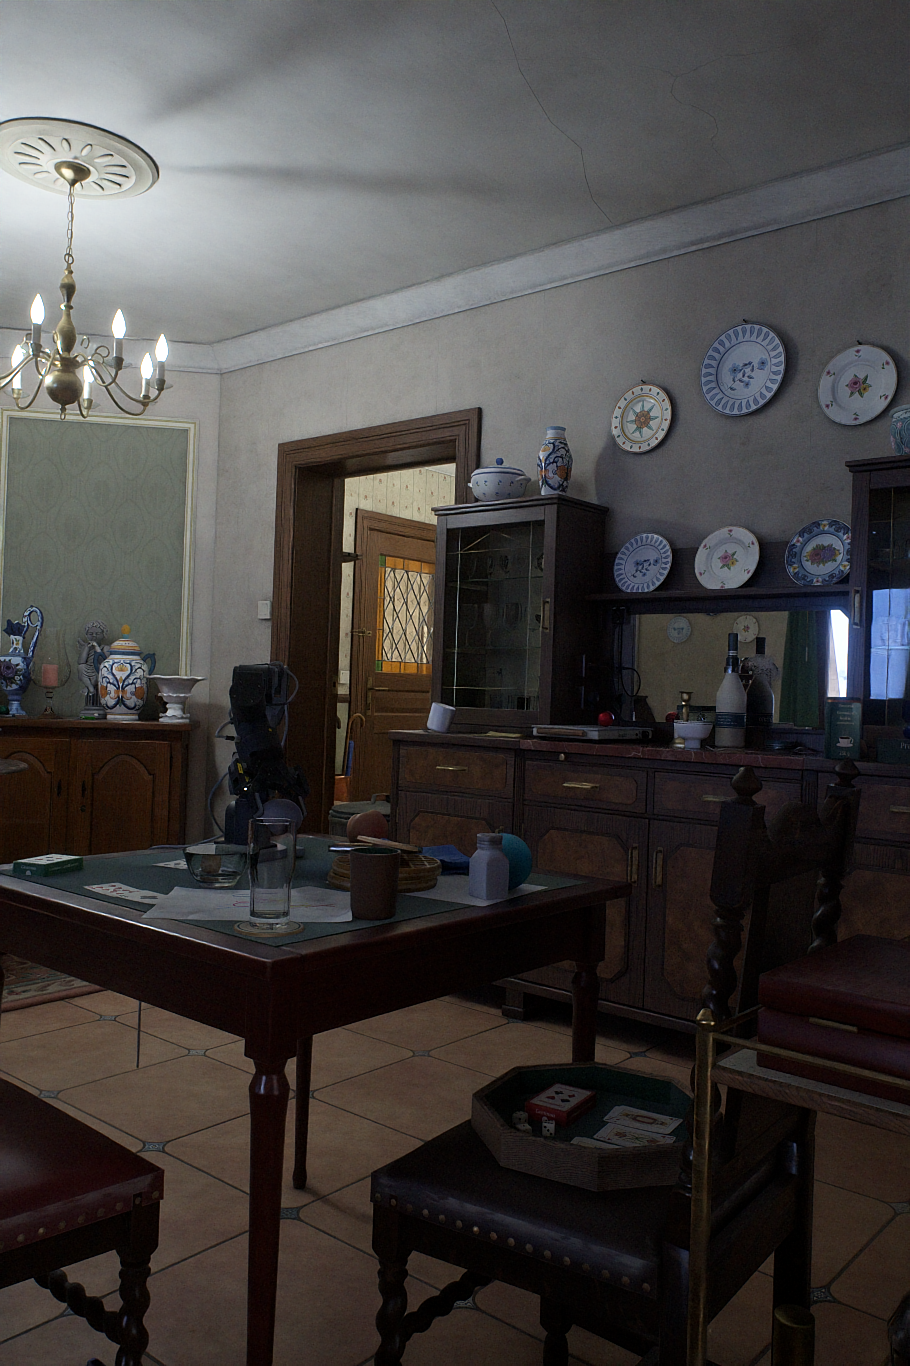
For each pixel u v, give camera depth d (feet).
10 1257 3.965
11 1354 5.495
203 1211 7.053
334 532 16.991
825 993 3.034
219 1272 6.326
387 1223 4.344
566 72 9.475
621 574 12.458
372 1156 7.971
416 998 4.907
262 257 13.791
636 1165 4.155
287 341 16.448
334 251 13.525
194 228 12.982
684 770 10.396
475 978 5.231
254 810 5.798
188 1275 6.283
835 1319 6.057
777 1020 3.121
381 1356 4.346
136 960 4.843
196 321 16.310
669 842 10.341
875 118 10.047
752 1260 4.208
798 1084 3.015
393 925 4.744
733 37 8.895
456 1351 5.645
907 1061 2.888
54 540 17.296
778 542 11.387
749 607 11.526
